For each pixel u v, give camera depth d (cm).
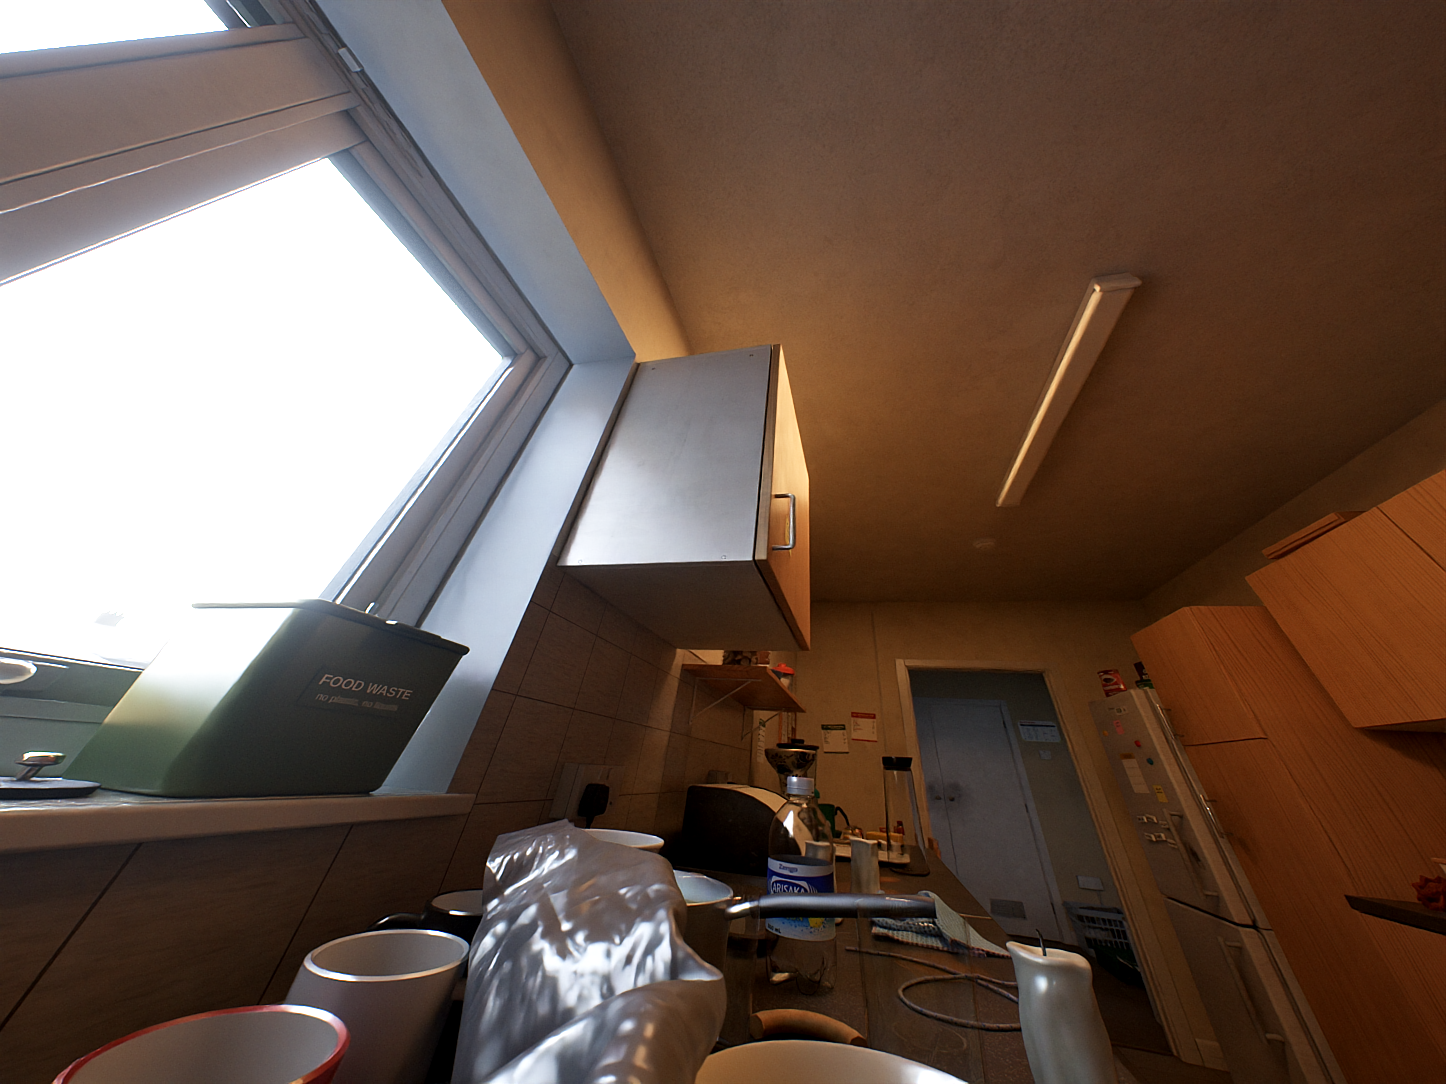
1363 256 113.6
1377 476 170.1
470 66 65.1
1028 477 192.9
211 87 50.1
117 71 43.4
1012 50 86.4
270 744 36.9
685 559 68.2
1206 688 180.8
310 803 37.1
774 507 75.3
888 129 98.2
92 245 42.6
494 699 59.1
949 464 199.0
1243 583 232.4
